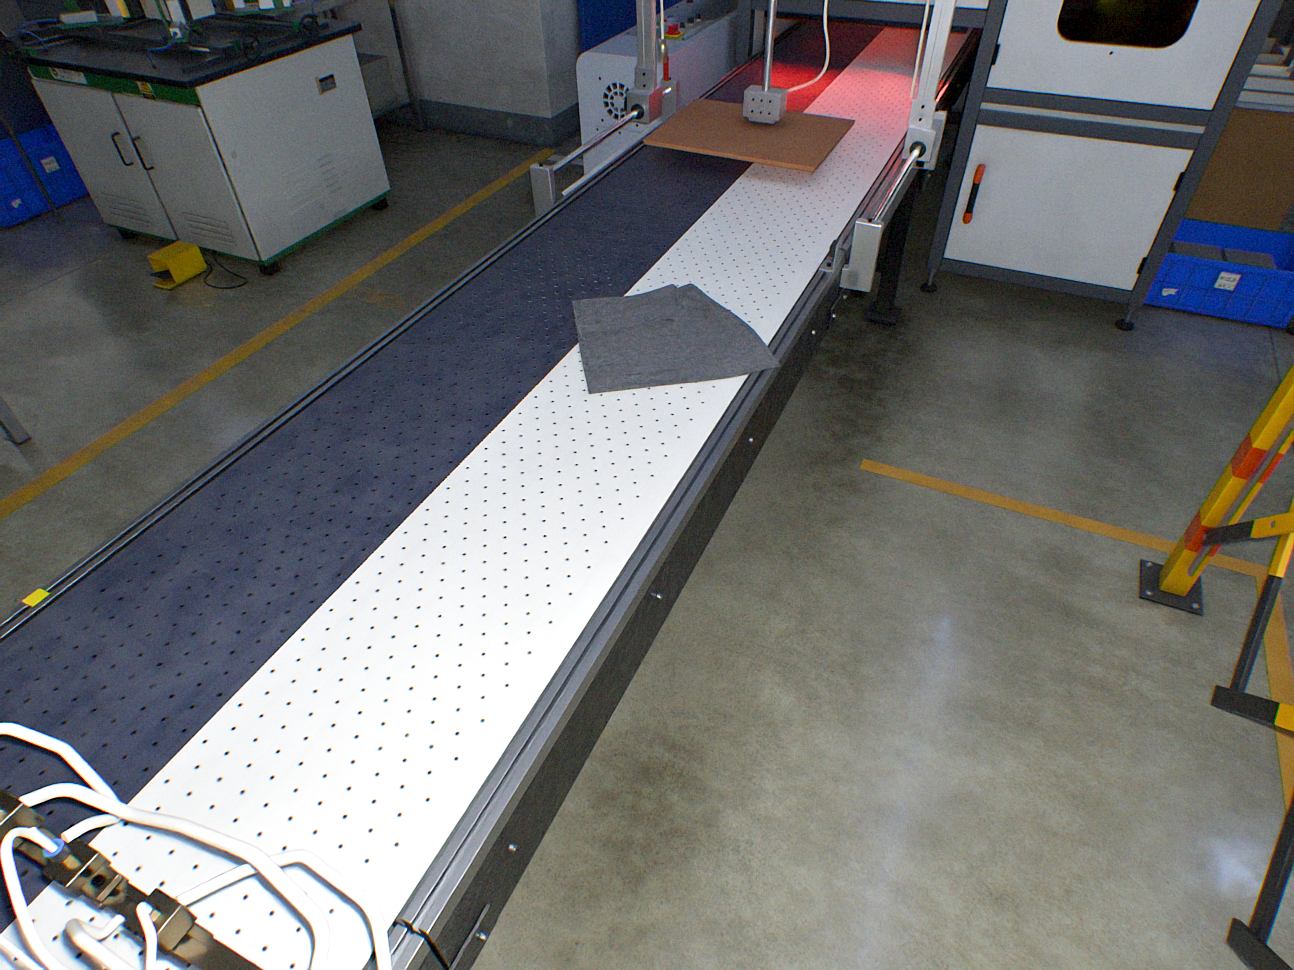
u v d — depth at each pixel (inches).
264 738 34.11
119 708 35.36
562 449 48.26
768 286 62.90
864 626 76.29
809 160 77.09
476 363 55.47
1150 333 114.05
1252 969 54.25
